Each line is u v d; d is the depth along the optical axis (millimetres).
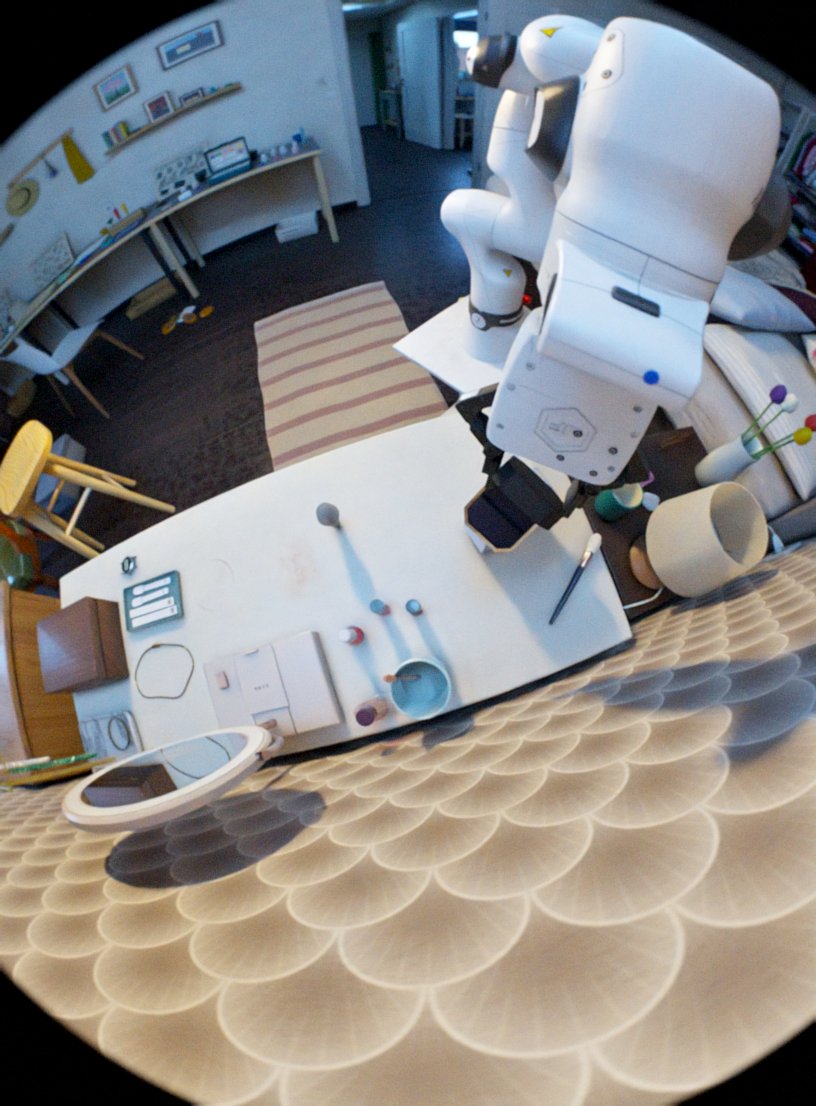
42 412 1650
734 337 737
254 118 894
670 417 1025
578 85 51
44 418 1628
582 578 528
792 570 415
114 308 1782
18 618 455
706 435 892
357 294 1655
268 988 58
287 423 1460
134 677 497
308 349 1562
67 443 1329
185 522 561
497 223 432
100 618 466
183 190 1074
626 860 104
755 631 288
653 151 53
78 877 104
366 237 1826
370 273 1709
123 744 459
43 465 678
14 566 863
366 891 135
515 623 515
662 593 717
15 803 222
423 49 986
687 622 494
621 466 221
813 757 87
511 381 200
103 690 489
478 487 563
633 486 695
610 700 326
